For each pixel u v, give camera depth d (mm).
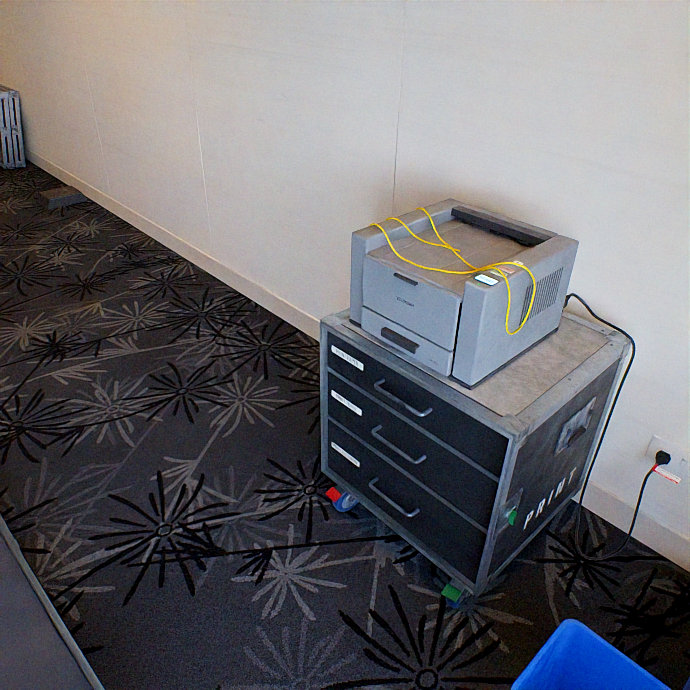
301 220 2270
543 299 1233
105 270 3007
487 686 1294
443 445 1243
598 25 1231
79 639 1363
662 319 1368
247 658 1338
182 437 1962
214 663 1326
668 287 1330
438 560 1408
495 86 1461
